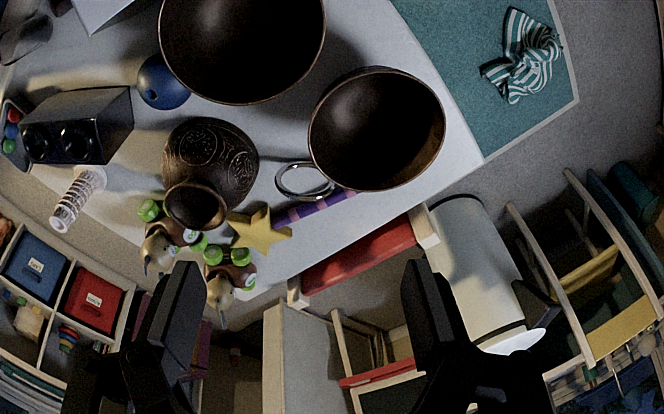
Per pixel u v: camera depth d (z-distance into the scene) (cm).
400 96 27.6
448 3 62.6
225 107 29.7
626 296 101.1
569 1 57.5
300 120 31.9
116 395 6.9
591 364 63.9
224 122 30.5
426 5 63.3
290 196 30.9
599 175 111.9
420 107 26.8
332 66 27.9
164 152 29.6
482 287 84.9
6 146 23.7
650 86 74.3
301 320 155.6
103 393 6.6
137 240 42.5
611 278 116.0
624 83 75.7
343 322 181.0
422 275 10.1
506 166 104.2
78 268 117.9
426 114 26.5
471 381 6.8
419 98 26.0
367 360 183.0
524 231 106.7
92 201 35.9
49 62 21.0
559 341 118.2
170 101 24.2
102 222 39.0
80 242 111.9
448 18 65.7
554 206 124.2
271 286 54.0
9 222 87.9
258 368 210.5
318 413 124.9
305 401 123.8
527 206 121.9
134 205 37.5
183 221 29.7
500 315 76.6
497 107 85.6
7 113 21.8
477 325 79.7
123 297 134.8
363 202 41.3
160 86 22.6
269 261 48.6
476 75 77.8
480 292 84.4
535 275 121.3
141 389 6.2
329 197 37.9
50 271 99.5
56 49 20.3
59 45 20.1
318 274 51.9
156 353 7.7
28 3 13.9
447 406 6.3
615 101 82.2
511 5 61.4
